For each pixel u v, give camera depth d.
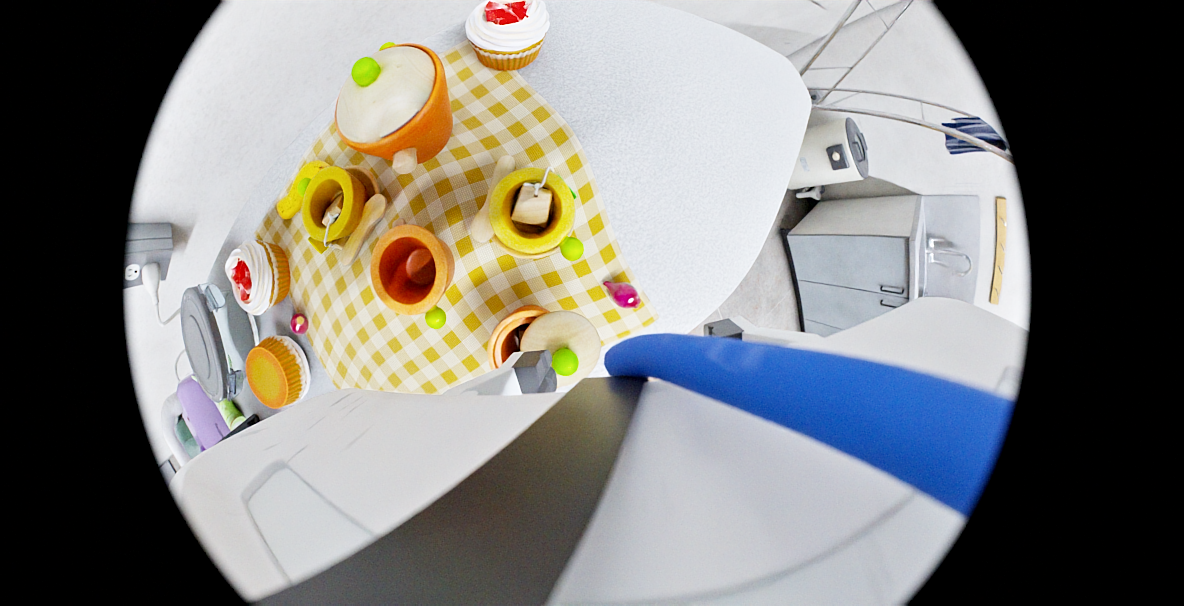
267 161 0.173
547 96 0.179
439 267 0.142
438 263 0.142
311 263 0.153
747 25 0.473
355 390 0.061
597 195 0.197
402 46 0.090
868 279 0.778
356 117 0.085
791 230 1.240
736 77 0.211
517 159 0.182
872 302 0.787
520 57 0.150
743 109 0.217
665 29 0.187
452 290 0.183
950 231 0.374
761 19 0.432
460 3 0.191
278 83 0.103
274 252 0.126
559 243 0.163
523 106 0.176
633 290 0.194
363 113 0.085
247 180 0.156
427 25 0.198
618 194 0.202
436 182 0.171
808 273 1.180
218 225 0.139
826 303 1.120
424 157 0.150
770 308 1.385
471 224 0.164
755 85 0.217
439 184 0.171
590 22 0.173
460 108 0.166
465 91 0.164
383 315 0.174
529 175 0.149
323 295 0.159
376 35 0.161
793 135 0.238
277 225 0.137
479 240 0.168
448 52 0.152
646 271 0.215
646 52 0.188
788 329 1.463
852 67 0.362
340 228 0.126
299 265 0.149
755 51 0.212
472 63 0.160
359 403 0.051
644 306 0.218
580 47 0.176
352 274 0.164
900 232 0.542
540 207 0.160
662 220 0.212
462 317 0.189
